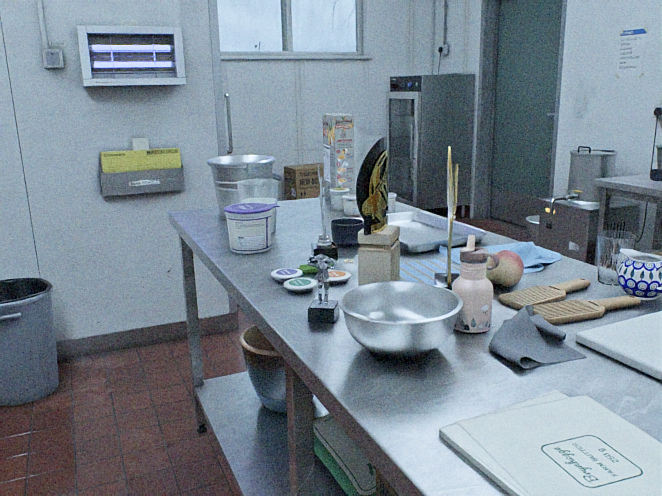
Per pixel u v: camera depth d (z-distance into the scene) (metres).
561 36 4.635
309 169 5.574
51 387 2.683
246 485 1.720
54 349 2.695
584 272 1.385
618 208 4.064
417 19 6.074
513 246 1.597
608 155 4.024
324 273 1.117
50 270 2.905
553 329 0.972
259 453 1.870
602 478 0.652
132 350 3.116
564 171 4.779
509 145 5.568
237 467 1.803
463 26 5.721
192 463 2.165
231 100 5.529
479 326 1.056
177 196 3.062
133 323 3.123
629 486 0.638
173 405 2.565
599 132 4.418
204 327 3.277
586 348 0.992
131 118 2.891
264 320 1.154
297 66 5.699
